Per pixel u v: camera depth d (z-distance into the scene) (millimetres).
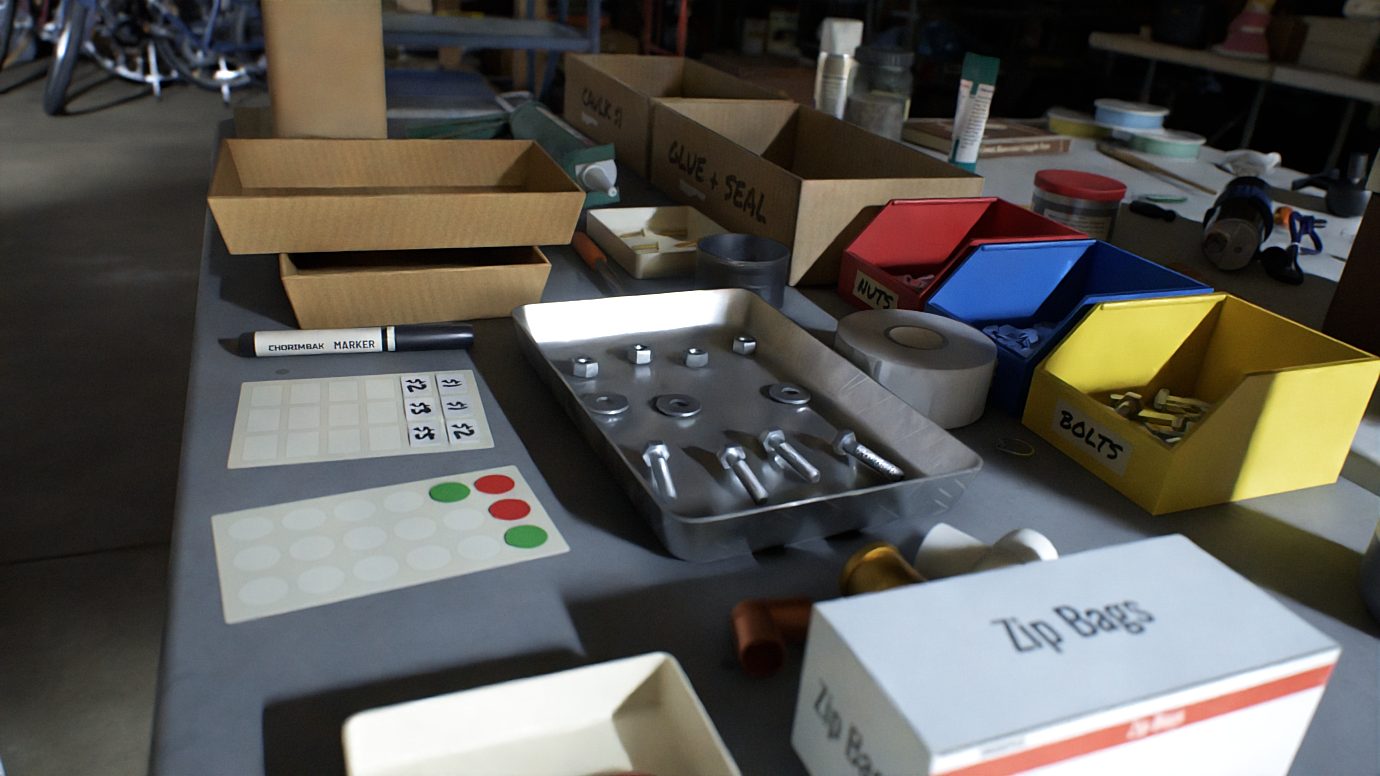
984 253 675
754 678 378
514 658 378
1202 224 1088
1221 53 3099
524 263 718
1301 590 461
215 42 4763
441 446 518
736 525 430
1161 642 321
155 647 1424
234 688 353
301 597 400
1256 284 899
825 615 320
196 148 4036
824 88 1360
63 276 2674
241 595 398
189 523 440
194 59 4739
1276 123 6838
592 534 457
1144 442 513
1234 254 912
